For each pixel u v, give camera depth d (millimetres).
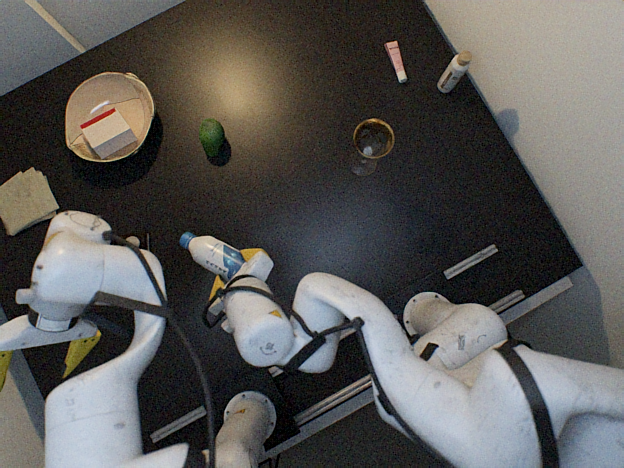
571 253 999
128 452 363
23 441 1073
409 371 435
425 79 1049
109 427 361
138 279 479
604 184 868
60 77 1056
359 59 1056
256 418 834
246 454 661
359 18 1068
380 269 998
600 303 1076
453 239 1005
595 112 801
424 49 1058
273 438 932
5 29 1017
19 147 1037
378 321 465
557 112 898
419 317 871
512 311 988
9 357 522
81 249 444
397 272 997
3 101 1050
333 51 1058
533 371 358
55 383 974
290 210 1015
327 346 524
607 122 785
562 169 972
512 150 1028
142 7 1242
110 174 1028
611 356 1141
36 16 1026
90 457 342
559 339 1385
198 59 1059
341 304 477
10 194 1015
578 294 1154
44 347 983
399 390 425
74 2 1109
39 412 1172
